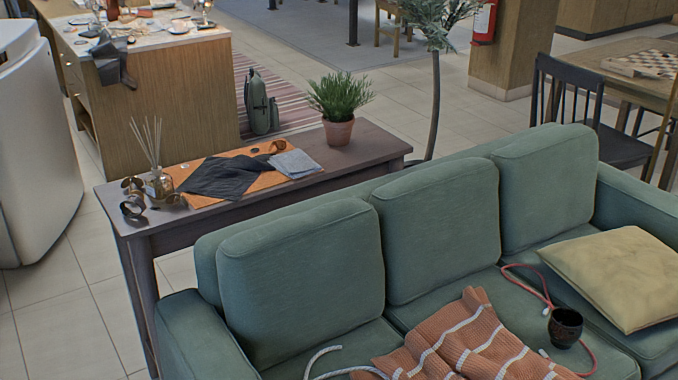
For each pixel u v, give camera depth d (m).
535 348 1.719
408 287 1.844
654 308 1.714
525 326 1.796
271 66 5.255
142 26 3.431
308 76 5.028
